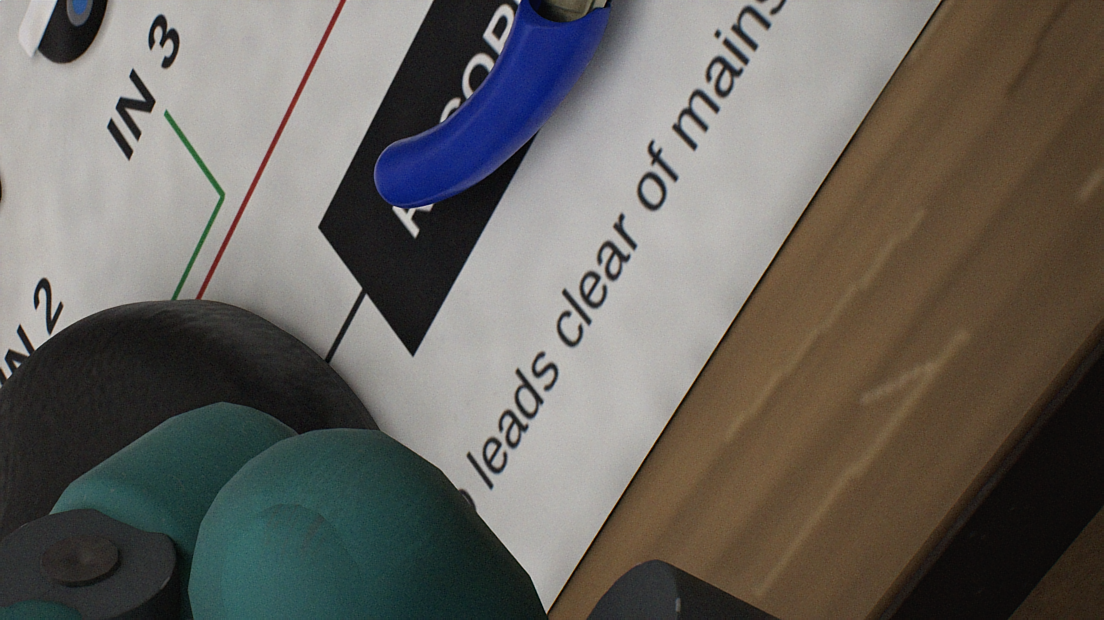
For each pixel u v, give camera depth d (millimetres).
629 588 142
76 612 175
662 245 337
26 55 506
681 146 335
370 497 145
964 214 294
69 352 426
